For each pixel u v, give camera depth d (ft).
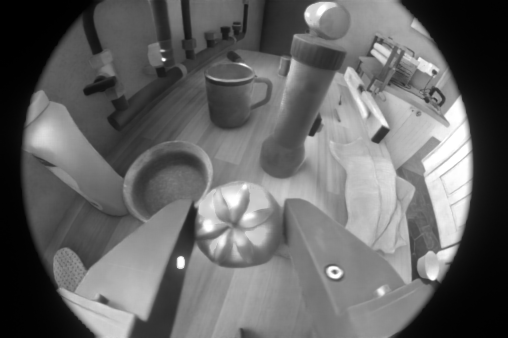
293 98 0.487
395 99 2.368
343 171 0.848
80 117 0.563
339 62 0.362
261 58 1.799
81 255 0.471
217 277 0.520
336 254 0.189
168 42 0.309
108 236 0.546
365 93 1.197
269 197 0.304
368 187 0.619
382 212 0.546
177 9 0.852
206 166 0.630
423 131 2.512
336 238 0.217
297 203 0.311
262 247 0.259
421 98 2.248
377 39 2.402
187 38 0.771
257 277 0.530
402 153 3.181
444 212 3.303
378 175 0.677
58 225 0.518
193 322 0.416
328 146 0.954
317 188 0.772
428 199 4.102
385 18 1.976
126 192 0.511
